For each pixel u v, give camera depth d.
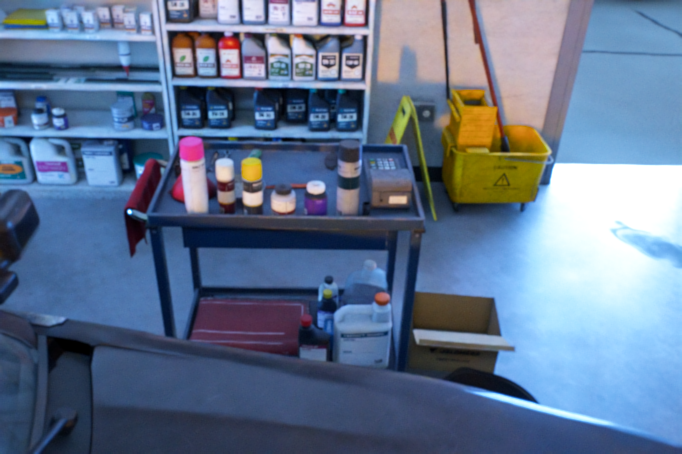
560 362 2.589
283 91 3.418
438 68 3.448
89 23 3.021
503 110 3.584
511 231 3.391
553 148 3.702
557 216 3.532
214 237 1.937
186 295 2.872
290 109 3.373
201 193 1.856
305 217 1.870
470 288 2.974
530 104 3.567
